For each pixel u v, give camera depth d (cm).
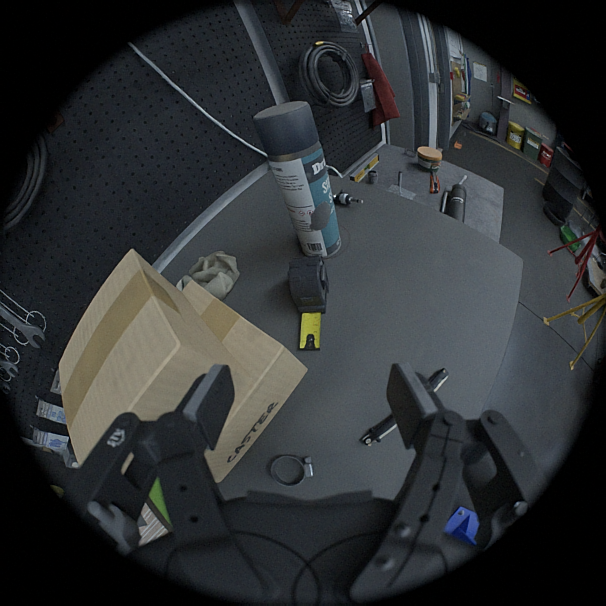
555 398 70.3
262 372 19.1
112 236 33.0
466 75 155.7
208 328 21.9
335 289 32.7
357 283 32.3
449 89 136.6
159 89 22.2
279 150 20.0
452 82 132.3
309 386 27.2
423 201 65.7
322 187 25.1
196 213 46.7
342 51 34.4
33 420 20.0
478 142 225.6
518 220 145.1
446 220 33.6
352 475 20.4
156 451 5.5
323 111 55.0
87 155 19.9
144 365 10.9
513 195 160.5
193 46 18.7
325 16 25.6
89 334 14.2
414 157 79.5
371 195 40.6
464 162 202.9
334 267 34.5
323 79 46.0
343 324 29.9
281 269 36.9
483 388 20.5
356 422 23.6
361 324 29.3
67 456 29.3
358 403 24.7
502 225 148.4
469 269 28.4
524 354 98.4
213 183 45.7
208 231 47.9
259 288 36.2
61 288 26.5
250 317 34.0
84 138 17.2
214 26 16.6
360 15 25.8
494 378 20.4
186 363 11.9
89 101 12.8
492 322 23.8
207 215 51.7
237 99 35.7
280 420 25.8
